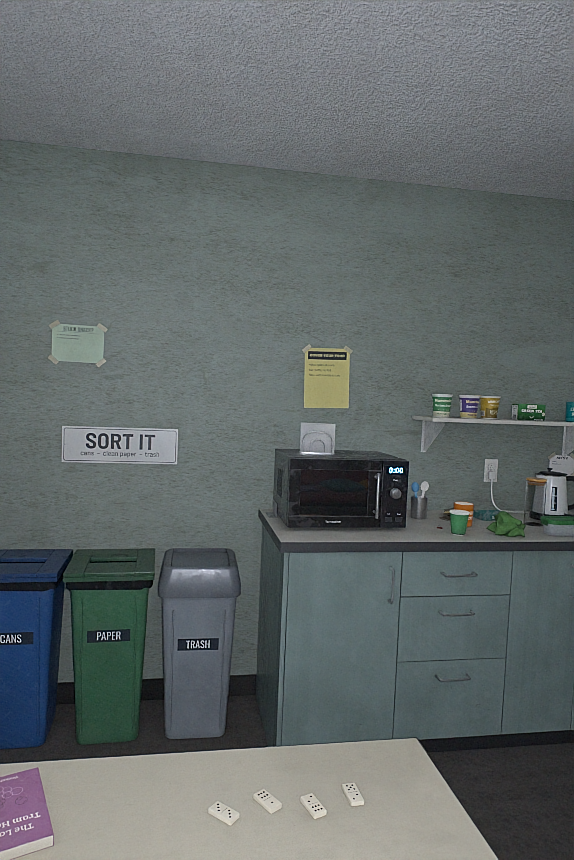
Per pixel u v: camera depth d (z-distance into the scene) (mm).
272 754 1120
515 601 2319
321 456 2366
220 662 2386
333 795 1012
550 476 2695
